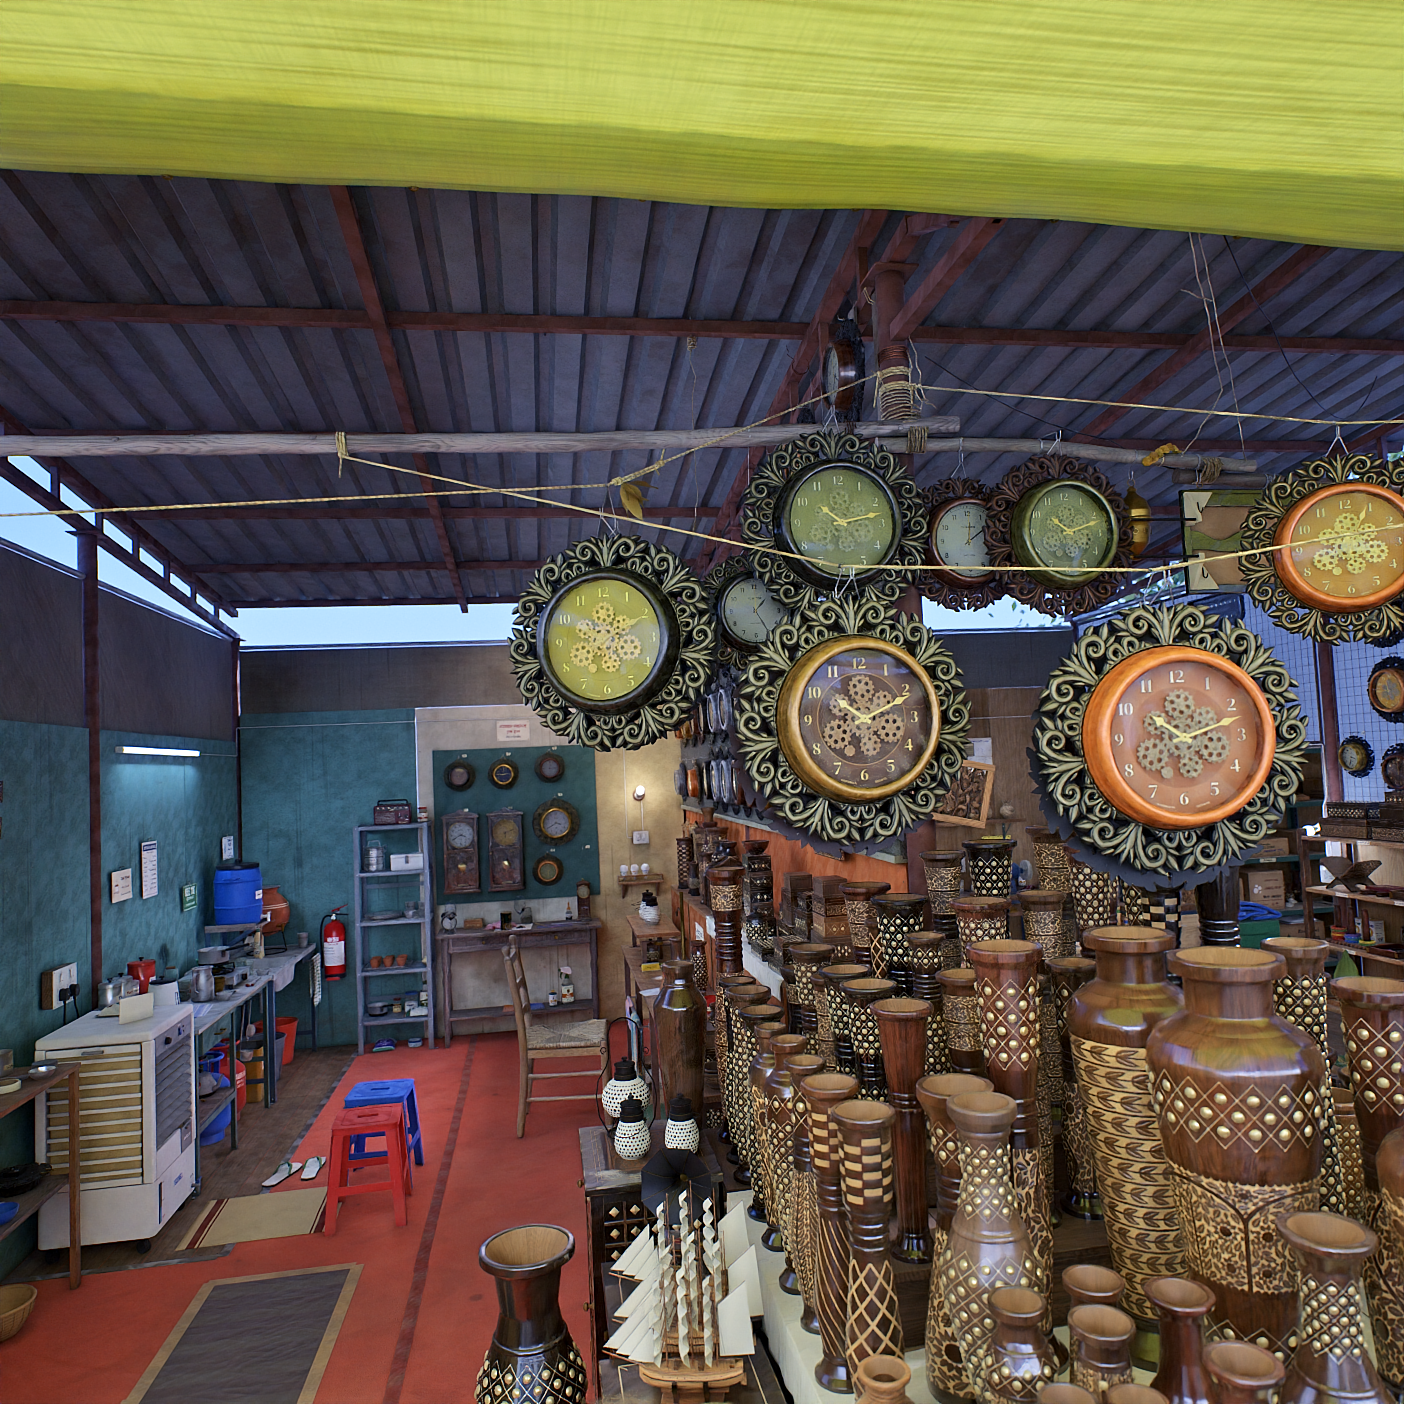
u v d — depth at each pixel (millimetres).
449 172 1963
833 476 2852
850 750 2209
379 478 5282
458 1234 4169
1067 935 2769
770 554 7042
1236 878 2318
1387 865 5348
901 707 2249
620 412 4765
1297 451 5570
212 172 1964
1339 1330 1437
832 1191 1926
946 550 3000
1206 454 5677
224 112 1677
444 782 7425
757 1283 2174
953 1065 2222
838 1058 2506
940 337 4093
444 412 4591
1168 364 4384
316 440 2711
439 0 1347
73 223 3161
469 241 3373
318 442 2712
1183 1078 1656
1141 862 2061
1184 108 1659
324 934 7123
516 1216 4313
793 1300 2220
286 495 5441
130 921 5284
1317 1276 1451
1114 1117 1952
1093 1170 2244
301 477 5207
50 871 4446
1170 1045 1693
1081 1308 1571
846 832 2239
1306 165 1913
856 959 2891
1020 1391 1543
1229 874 2309
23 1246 4109
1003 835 8149
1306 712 5911
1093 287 3942
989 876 2744
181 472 5054
